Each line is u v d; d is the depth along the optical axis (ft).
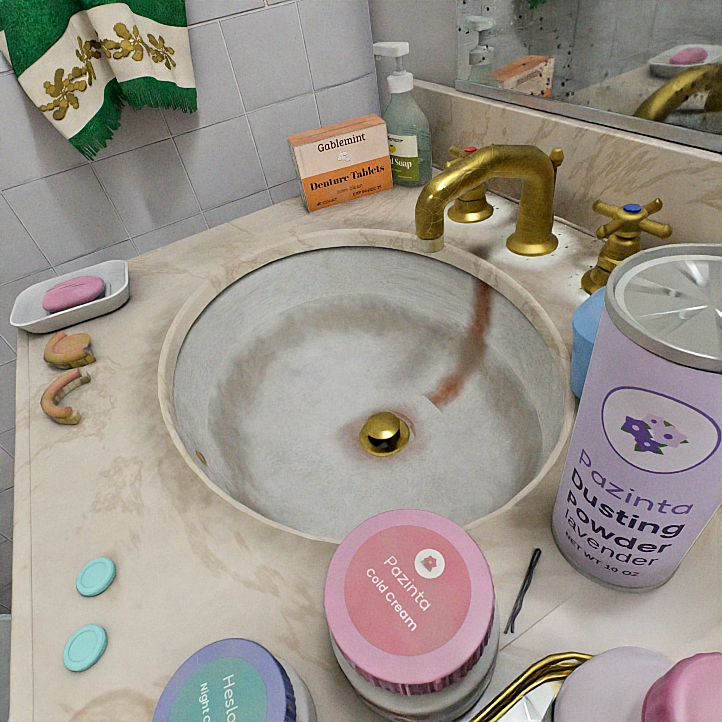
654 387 0.512
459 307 1.800
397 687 0.608
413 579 0.669
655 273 0.575
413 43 2.075
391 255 1.914
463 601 0.638
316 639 0.825
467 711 0.721
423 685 0.596
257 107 2.237
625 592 0.806
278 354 2.060
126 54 1.655
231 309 1.903
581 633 0.772
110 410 1.334
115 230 2.224
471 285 1.701
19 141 1.879
